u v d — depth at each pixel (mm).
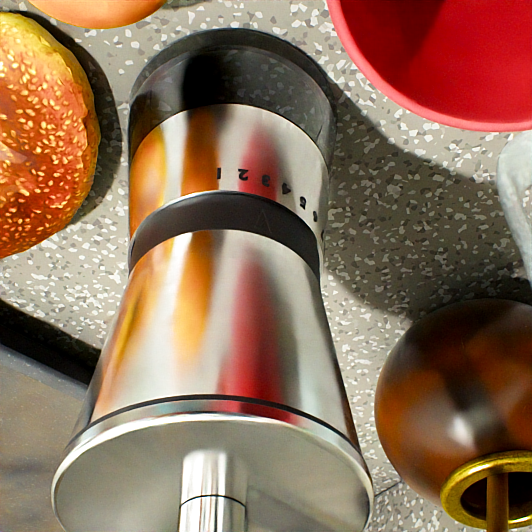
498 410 297
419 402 310
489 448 299
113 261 344
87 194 300
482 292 357
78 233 333
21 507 472
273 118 248
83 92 273
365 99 291
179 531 180
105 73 283
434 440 307
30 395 402
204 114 245
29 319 368
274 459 173
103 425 169
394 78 179
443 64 197
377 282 353
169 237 218
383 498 461
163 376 174
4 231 294
